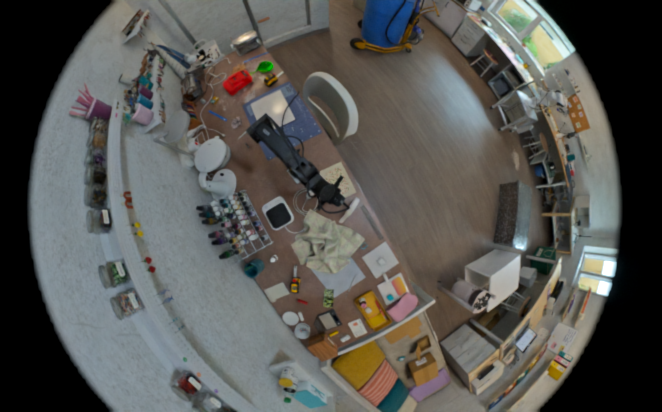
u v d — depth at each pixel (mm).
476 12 931
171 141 528
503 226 1529
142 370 135
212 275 647
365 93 1717
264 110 955
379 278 935
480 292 1210
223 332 501
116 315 160
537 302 875
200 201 832
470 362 1018
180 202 664
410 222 1677
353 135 1704
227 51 1439
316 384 547
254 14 1088
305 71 1731
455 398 917
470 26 1141
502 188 1624
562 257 1111
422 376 1029
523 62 903
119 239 235
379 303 926
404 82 1719
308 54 1740
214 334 456
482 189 1677
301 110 960
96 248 191
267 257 943
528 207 1316
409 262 1666
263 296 929
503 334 1278
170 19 544
